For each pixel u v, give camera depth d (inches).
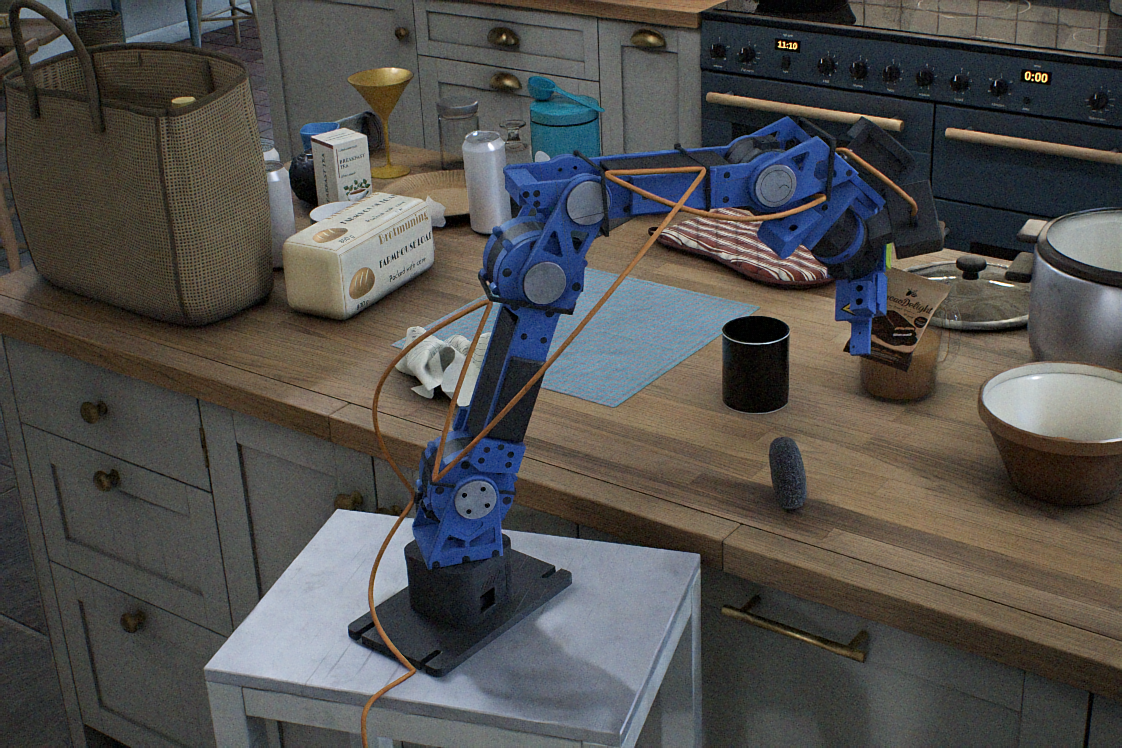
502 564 65.70
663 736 72.98
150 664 104.08
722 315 90.96
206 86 94.26
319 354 88.75
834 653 67.93
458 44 173.55
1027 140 137.69
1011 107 139.60
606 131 166.37
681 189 60.67
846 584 66.82
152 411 92.99
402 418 81.52
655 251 100.09
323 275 91.15
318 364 87.61
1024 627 63.25
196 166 87.97
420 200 96.89
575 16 163.29
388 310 93.74
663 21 156.52
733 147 63.08
